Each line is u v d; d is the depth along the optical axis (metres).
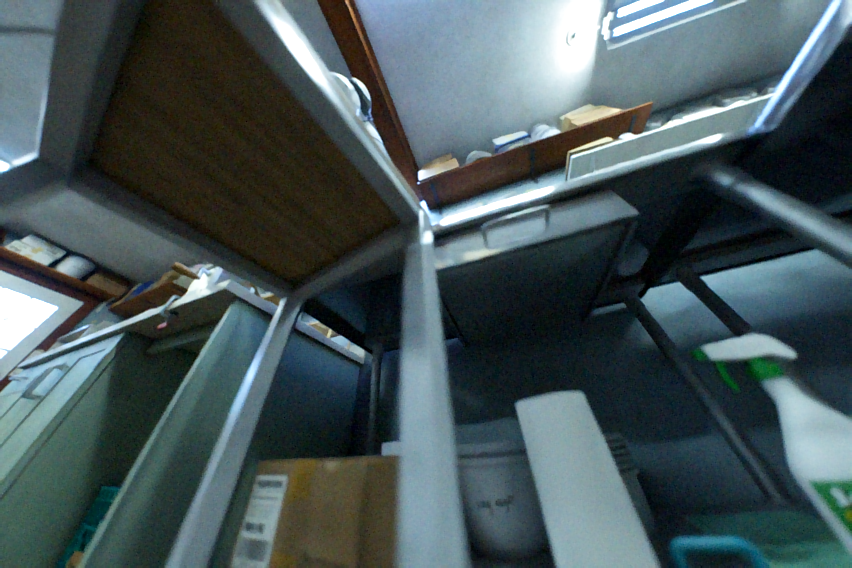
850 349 0.527
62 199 1.753
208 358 0.481
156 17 0.169
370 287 0.701
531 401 0.314
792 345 0.580
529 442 0.300
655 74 1.373
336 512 0.287
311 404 0.721
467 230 0.489
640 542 0.205
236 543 0.311
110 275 2.452
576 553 0.212
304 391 0.710
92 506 0.512
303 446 0.649
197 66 0.197
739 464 0.492
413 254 0.284
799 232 0.291
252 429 0.312
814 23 1.149
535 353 0.836
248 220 0.341
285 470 0.353
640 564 0.192
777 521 0.318
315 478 0.326
